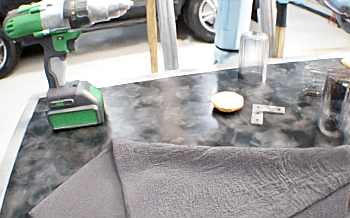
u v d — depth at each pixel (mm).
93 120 453
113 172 355
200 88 551
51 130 451
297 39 3316
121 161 349
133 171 343
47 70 408
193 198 305
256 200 293
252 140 402
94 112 444
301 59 665
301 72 597
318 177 308
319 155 327
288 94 513
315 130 408
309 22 4163
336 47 3080
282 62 650
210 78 587
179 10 2877
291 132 410
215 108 485
